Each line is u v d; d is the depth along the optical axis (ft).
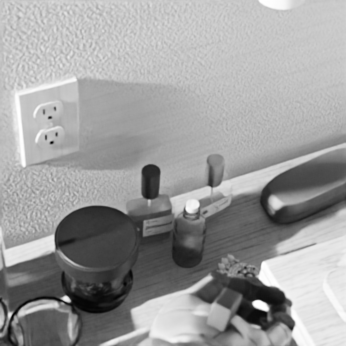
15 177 3.415
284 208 3.692
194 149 3.775
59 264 3.251
